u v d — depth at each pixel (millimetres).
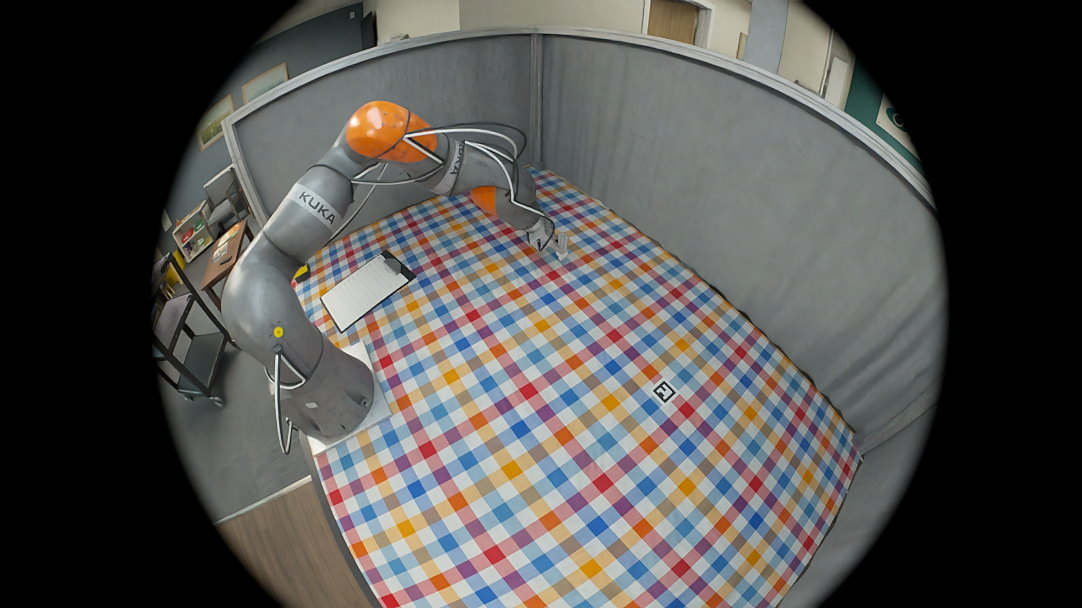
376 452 643
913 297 387
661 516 577
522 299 959
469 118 1165
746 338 888
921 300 363
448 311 922
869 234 469
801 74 641
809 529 487
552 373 807
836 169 486
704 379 799
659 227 1119
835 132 433
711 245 958
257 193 752
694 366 825
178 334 962
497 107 1208
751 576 444
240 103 1924
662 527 560
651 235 1167
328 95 736
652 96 829
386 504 566
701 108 726
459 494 603
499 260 1065
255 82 1897
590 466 658
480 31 863
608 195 1249
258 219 794
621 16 1410
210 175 2165
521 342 863
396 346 837
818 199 571
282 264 464
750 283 873
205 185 2165
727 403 751
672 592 454
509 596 460
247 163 662
